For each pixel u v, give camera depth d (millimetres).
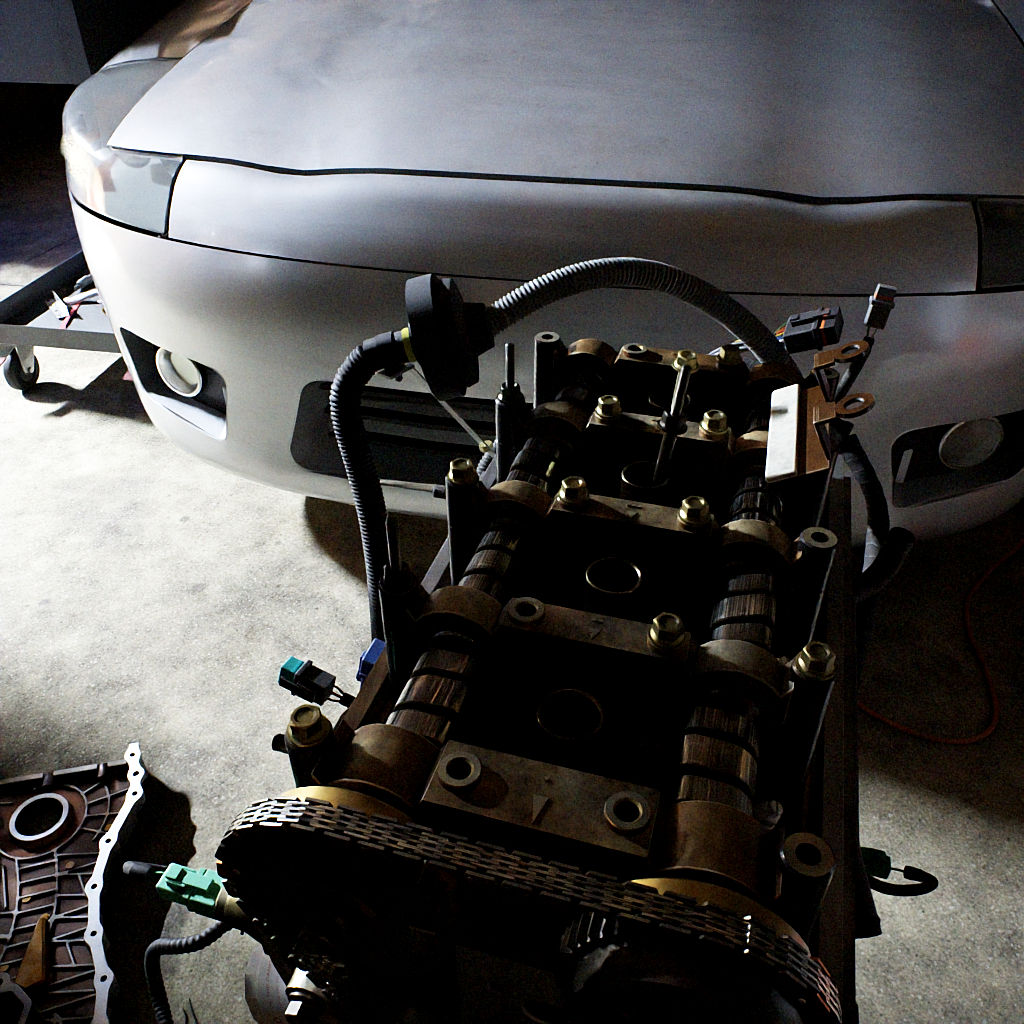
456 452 1328
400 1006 474
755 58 1230
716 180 1079
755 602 440
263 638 1436
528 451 550
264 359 1260
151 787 1206
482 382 1182
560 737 371
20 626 1459
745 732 381
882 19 1359
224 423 1450
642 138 1115
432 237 1115
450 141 1144
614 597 444
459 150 1135
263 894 345
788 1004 276
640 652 401
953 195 1066
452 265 1114
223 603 1503
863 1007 972
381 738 362
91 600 1510
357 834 301
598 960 290
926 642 1424
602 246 1081
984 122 1142
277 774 1223
